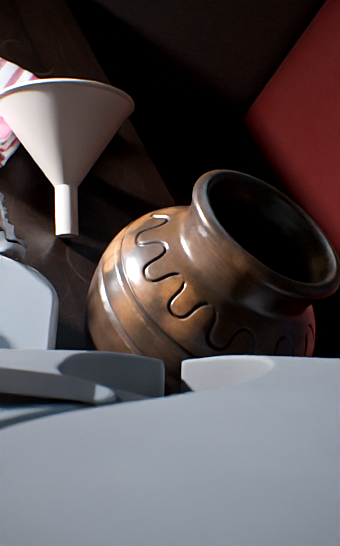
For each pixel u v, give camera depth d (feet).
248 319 1.354
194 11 3.596
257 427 0.164
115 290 1.395
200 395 0.198
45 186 2.026
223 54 3.870
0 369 0.201
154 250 1.397
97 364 0.305
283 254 1.565
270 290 1.311
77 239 1.937
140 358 0.346
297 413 0.180
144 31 3.574
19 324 1.358
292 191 3.825
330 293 1.383
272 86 4.024
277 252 1.578
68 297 1.761
